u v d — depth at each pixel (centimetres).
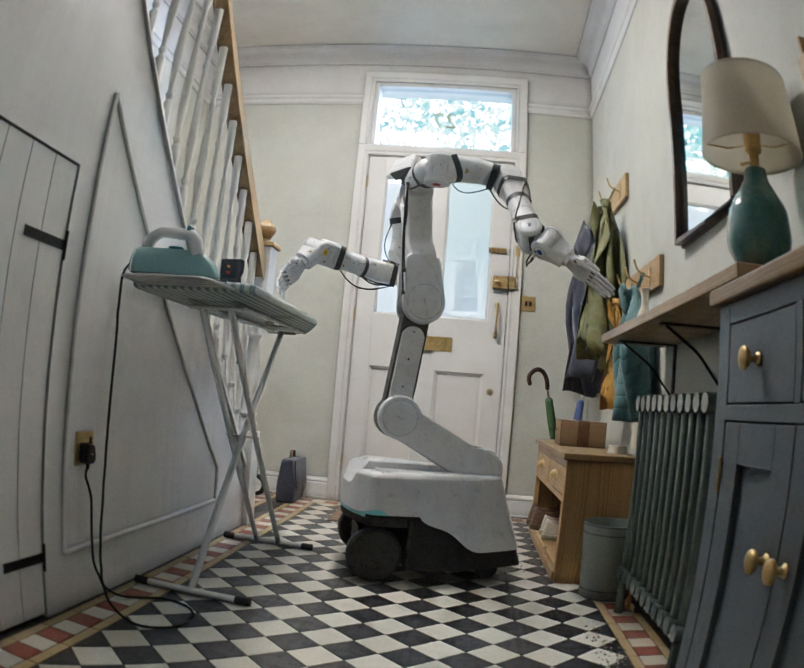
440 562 217.9
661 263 224.5
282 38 398.9
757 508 72.1
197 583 192.6
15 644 114.7
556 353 380.7
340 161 406.7
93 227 155.8
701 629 80.6
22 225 126.3
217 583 195.6
